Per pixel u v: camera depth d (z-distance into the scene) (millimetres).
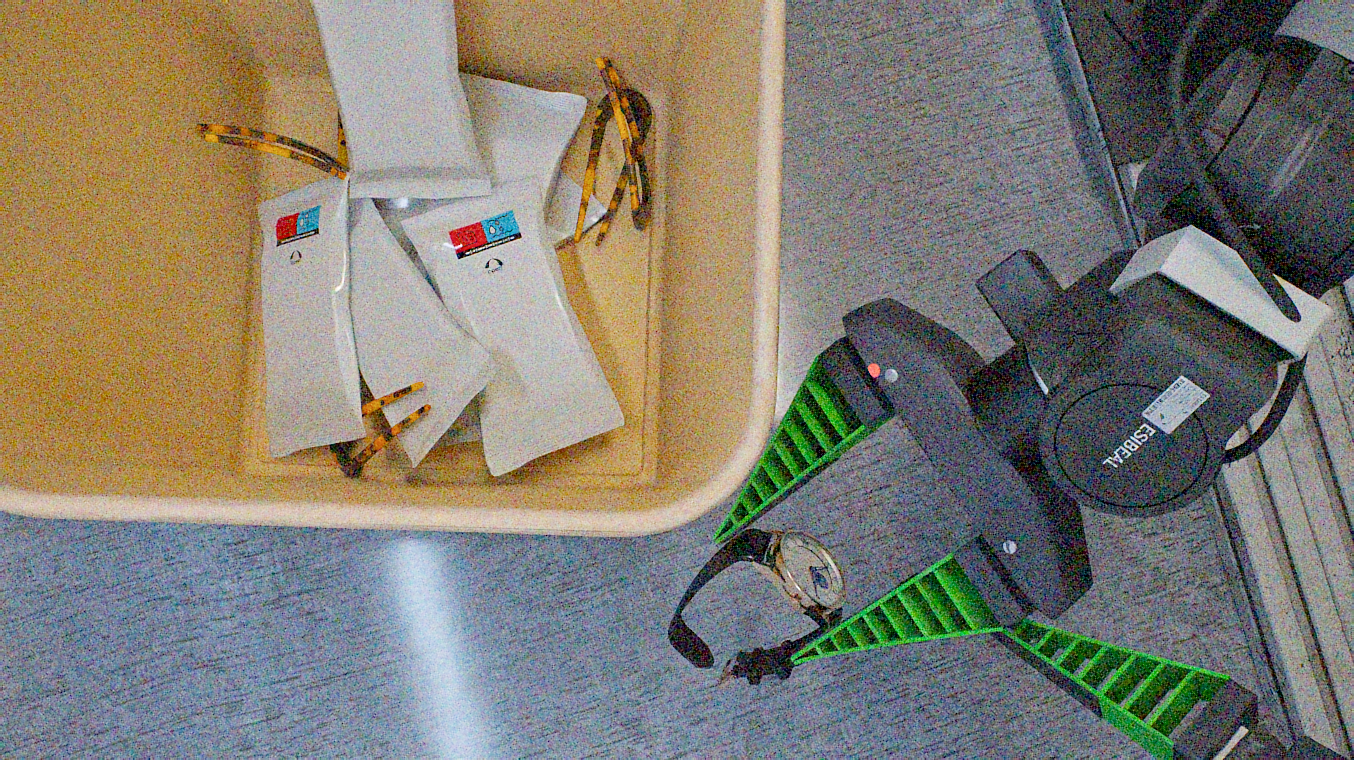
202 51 727
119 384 640
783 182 843
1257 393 431
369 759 793
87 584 798
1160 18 784
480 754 796
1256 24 730
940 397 559
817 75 852
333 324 764
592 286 823
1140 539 826
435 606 805
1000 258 843
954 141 850
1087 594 821
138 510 480
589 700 802
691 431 664
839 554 818
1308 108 446
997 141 851
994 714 811
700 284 650
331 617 801
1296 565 788
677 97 799
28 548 799
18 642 792
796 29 854
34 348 564
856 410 588
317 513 482
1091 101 840
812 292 836
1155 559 825
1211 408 438
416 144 747
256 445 808
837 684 809
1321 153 445
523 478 810
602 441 812
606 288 823
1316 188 447
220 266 756
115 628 796
